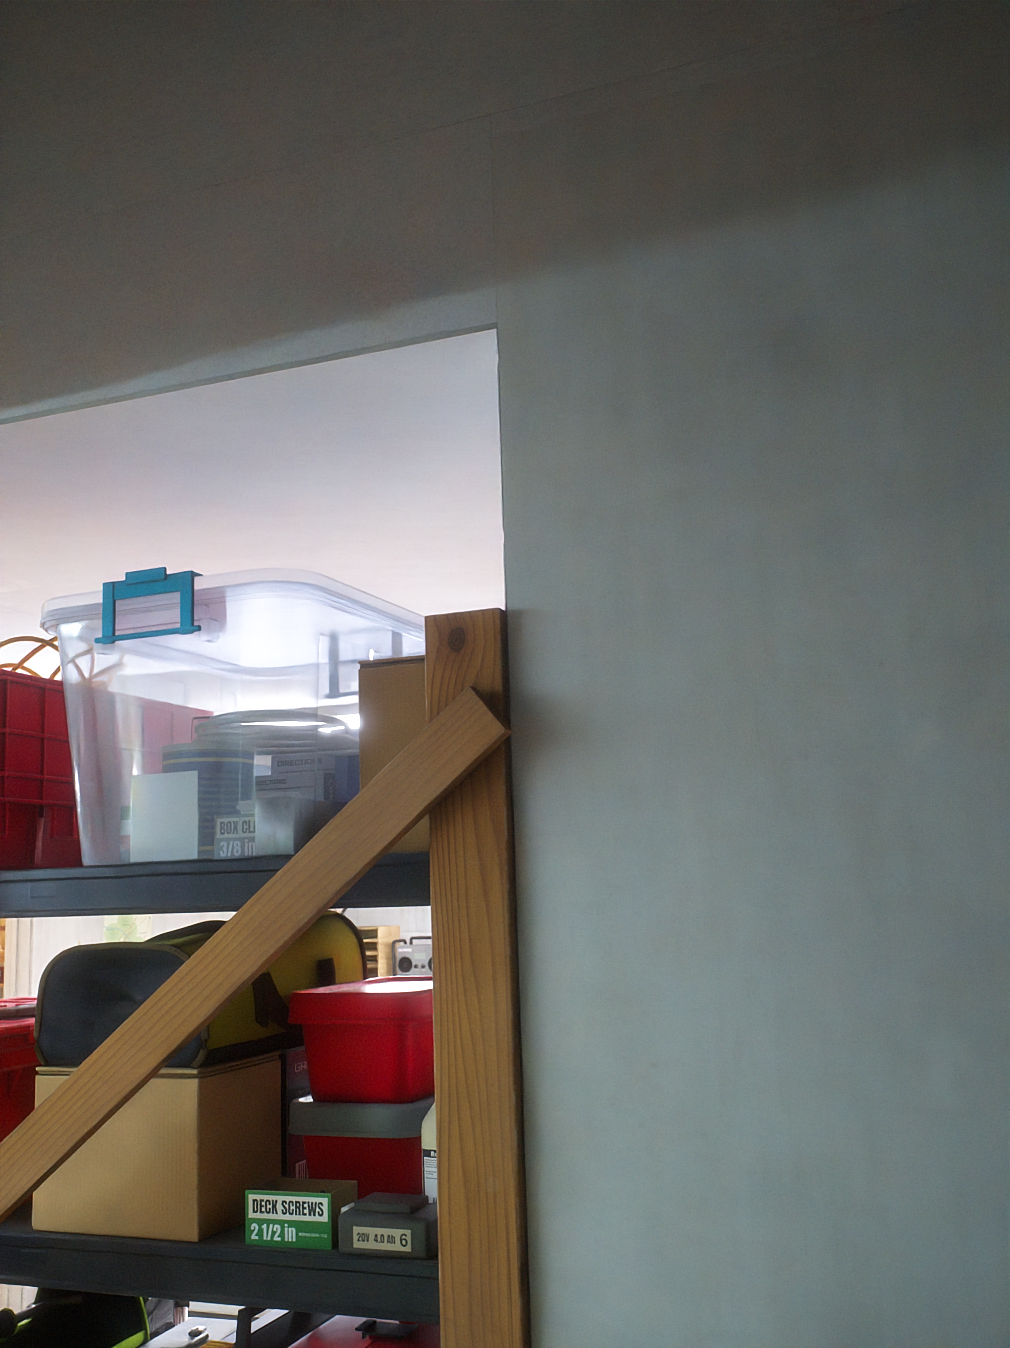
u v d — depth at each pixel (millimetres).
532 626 1399
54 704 1838
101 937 6690
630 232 1420
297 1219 1508
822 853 1259
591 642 1372
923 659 1250
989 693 1224
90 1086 1472
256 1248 1505
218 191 1630
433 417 1729
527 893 1360
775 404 1336
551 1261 1300
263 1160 1676
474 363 1557
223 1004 1434
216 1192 1576
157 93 1686
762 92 1387
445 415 1724
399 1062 1633
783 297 1348
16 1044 1717
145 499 2040
